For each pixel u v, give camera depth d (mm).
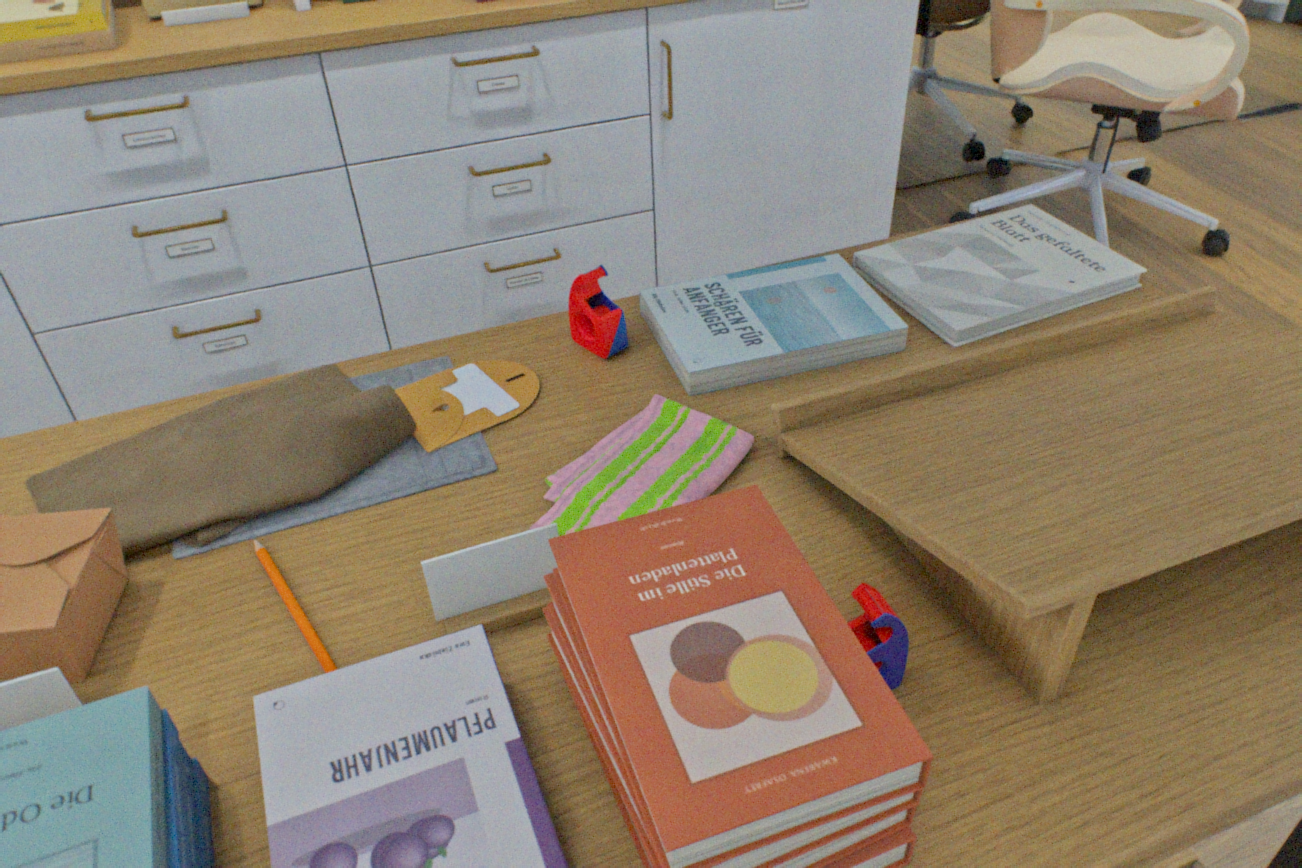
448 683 580
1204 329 892
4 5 1634
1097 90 2318
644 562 576
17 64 1587
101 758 508
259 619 694
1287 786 591
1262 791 582
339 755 544
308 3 1789
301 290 1952
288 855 500
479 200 1985
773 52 2045
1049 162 2755
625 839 563
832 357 916
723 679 511
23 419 1888
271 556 741
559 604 589
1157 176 2986
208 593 714
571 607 584
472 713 564
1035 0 2190
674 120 2048
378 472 810
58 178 1672
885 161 2317
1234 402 740
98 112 1639
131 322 1860
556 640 629
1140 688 637
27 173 1650
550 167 2003
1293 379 765
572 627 575
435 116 1855
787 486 793
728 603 550
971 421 773
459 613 675
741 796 459
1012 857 551
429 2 1819
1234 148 3136
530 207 2037
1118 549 576
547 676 652
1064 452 701
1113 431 722
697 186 2161
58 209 1700
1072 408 770
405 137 1856
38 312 1785
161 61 1620
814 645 527
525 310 2176
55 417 1910
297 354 2028
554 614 617
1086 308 991
